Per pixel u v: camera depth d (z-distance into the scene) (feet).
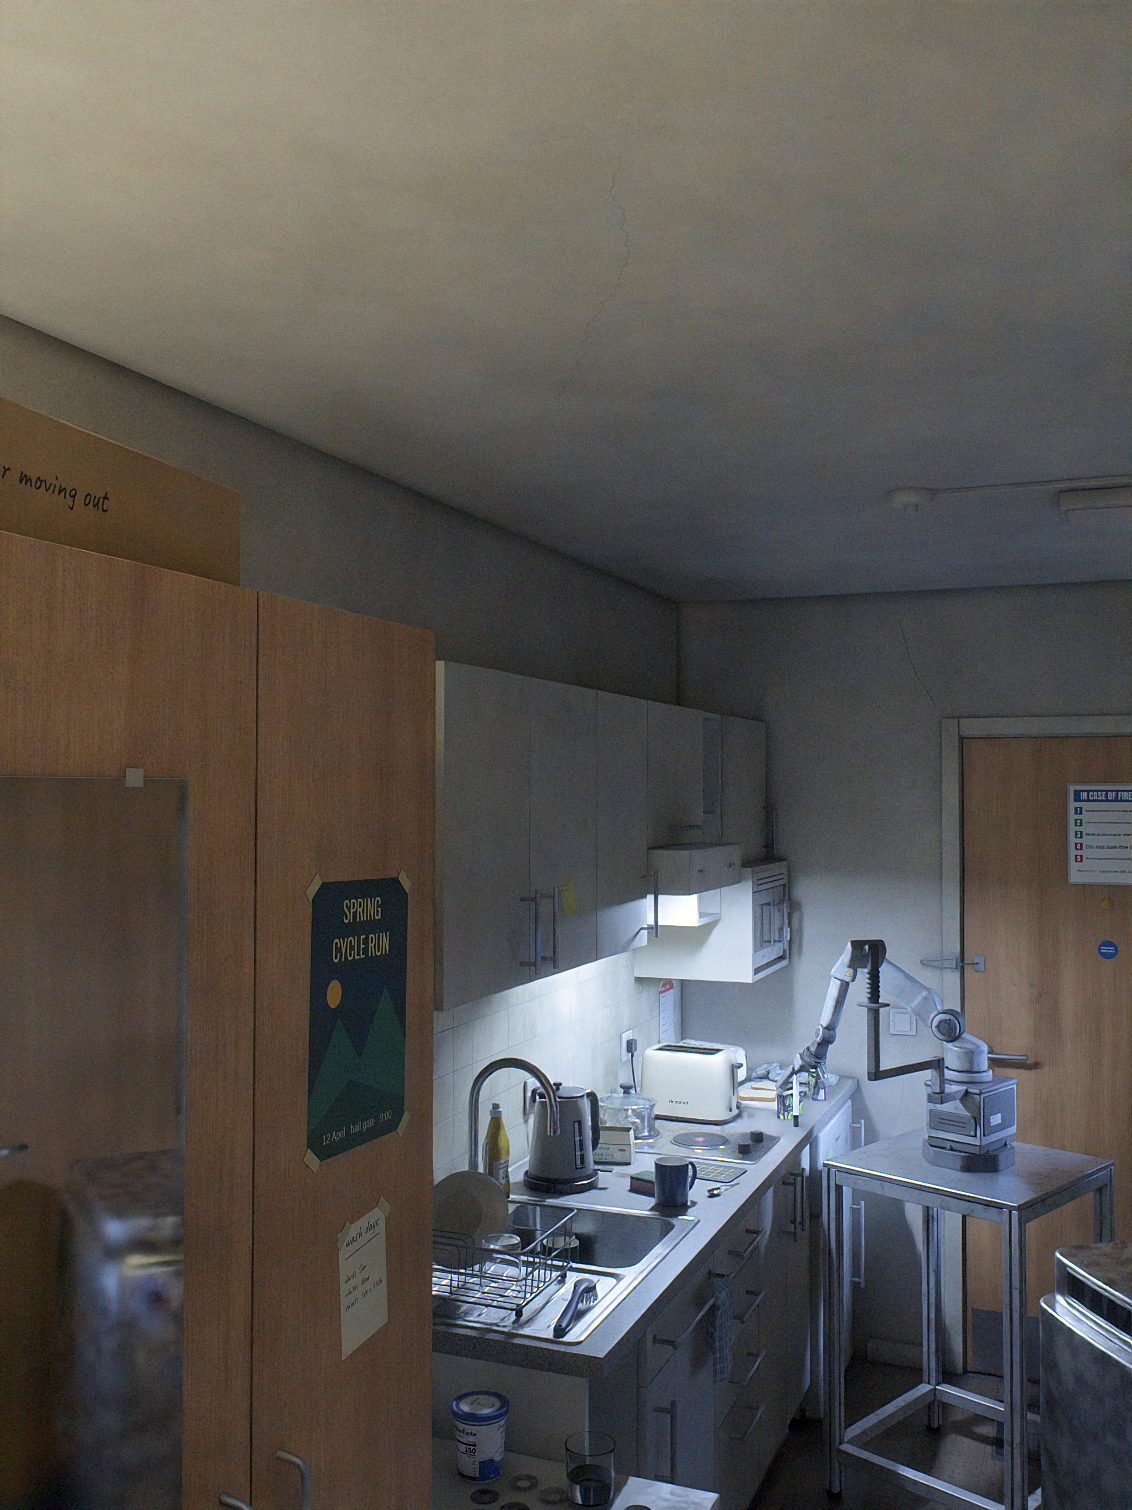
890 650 14.609
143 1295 3.860
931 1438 12.717
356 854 4.989
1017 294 5.839
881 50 3.915
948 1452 12.449
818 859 14.838
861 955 10.819
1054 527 11.009
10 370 6.146
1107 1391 7.700
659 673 14.849
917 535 11.363
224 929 4.247
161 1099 3.941
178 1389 3.999
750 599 15.190
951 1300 14.147
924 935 14.395
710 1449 9.655
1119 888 13.696
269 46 3.898
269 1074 4.465
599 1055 12.932
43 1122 3.508
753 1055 15.048
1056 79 4.073
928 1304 12.864
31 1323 3.463
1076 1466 7.994
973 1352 14.094
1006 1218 10.555
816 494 9.793
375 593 9.161
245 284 5.736
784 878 14.757
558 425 7.948
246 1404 4.331
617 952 10.529
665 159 4.594
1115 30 3.810
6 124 4.358
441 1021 9.923
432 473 9.159
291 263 5.506
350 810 4.952
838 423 7.897
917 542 11.683
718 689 15.313
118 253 5.406
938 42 3.873
